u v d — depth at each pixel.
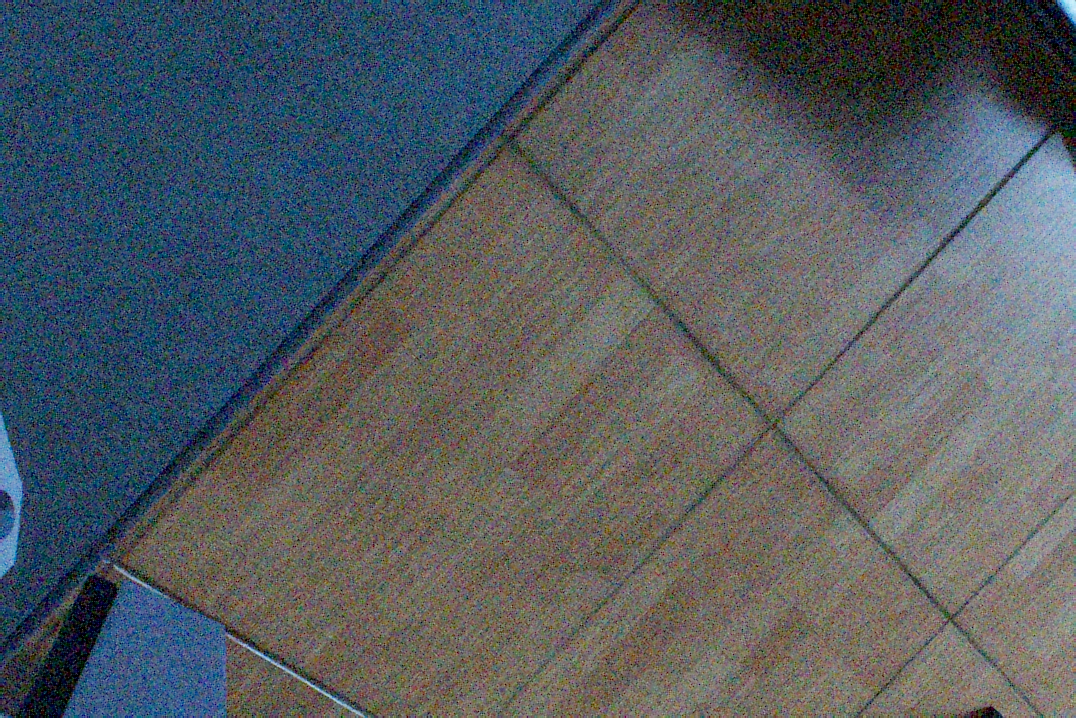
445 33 0.381
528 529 1.535
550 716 1.681
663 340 1.497
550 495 1.526
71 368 0.378
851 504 1.741
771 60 1.396
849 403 1.660
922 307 1.640
